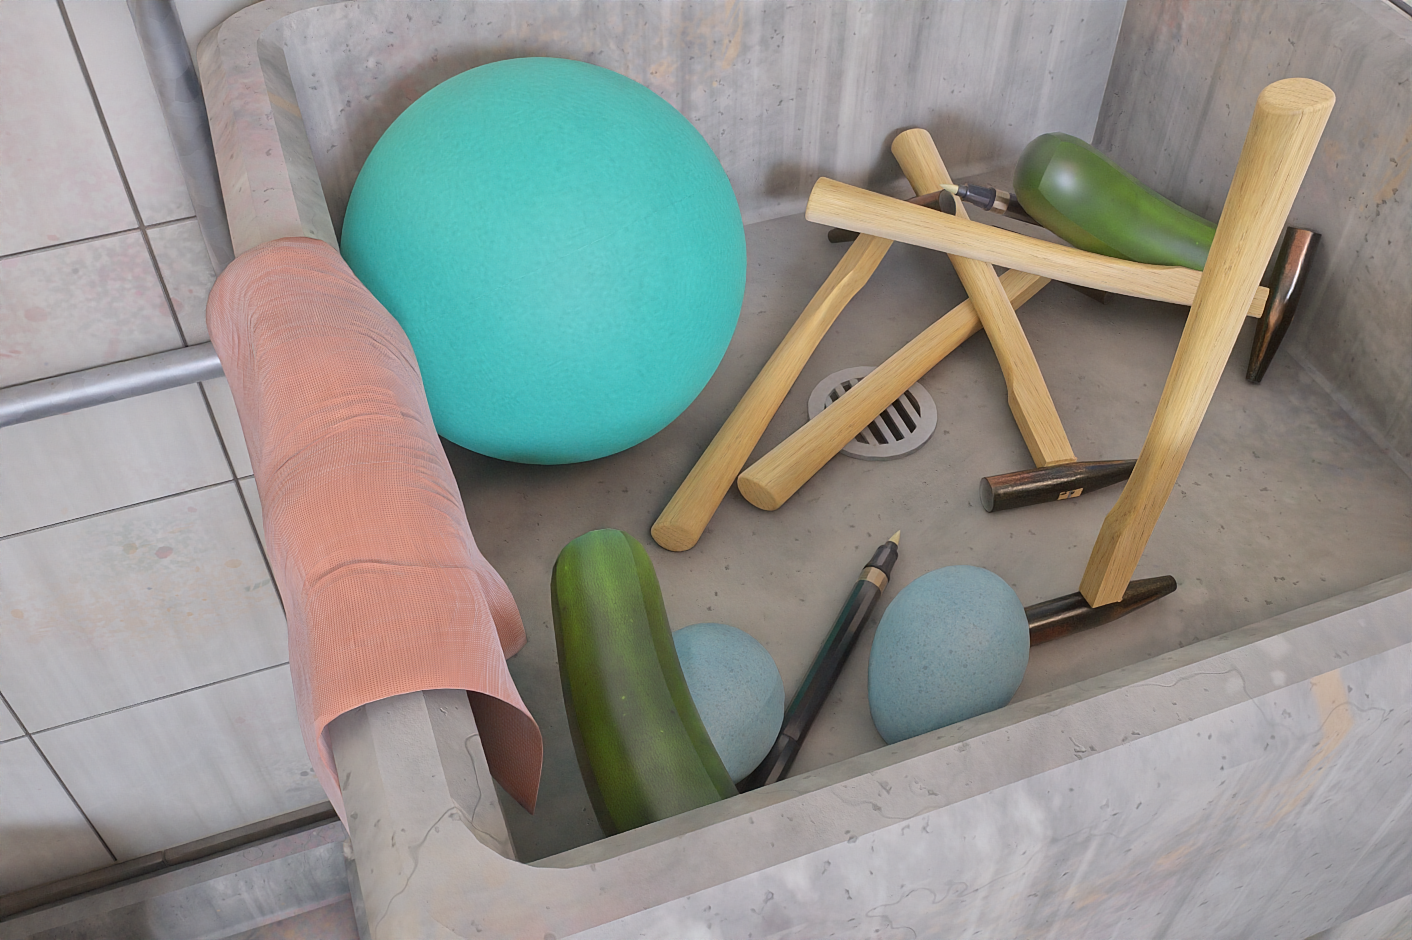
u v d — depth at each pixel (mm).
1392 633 365
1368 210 620
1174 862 388
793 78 711
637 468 633
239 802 1097
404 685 347
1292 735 354
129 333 746
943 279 730
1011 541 602
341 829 1113
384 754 339
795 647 562
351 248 546
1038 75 769
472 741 353
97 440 790
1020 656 503
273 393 426
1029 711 353
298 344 430
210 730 1018
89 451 794
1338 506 617
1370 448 643
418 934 310
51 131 650
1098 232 663
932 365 669
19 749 958
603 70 560
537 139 514
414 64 630
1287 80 399
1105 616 559
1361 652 361
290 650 440
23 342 726
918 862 328
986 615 498
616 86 546
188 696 982
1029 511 615
